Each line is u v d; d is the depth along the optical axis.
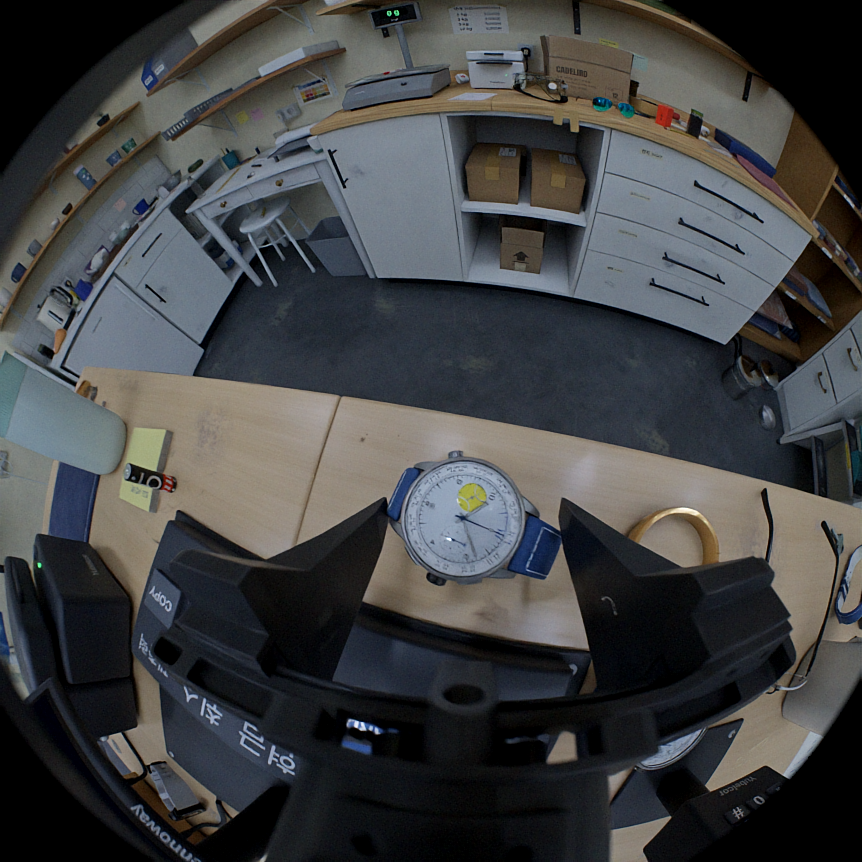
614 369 1.078
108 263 0.752
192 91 0.498
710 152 0.303
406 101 0.533
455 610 0.142
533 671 0.107
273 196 1.378
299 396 0.199
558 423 1.059
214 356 1.534
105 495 0.224
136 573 0.185
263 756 0.088
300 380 1.328
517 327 1.211
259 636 0.055
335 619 0.085
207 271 1.349
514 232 0.977
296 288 1.557
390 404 0.185
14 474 0.570
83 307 0.688
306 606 0.071
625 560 0.067
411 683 0.111
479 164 0.729
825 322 0.462
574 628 0.127
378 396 1.224
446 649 0.119
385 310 1.362
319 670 0.074
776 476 0.759
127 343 0.997
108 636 0.134
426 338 1.270
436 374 1.207
